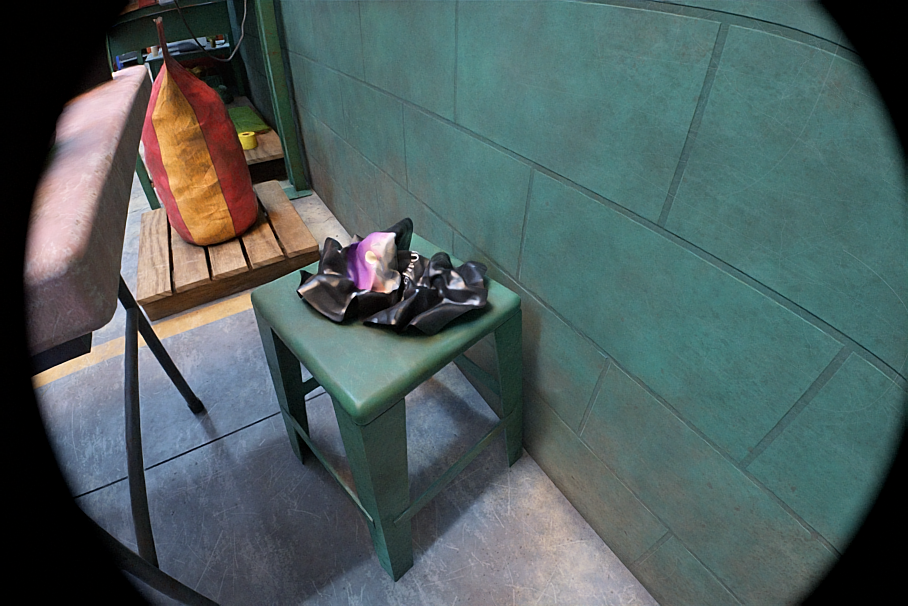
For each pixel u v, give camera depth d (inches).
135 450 17.78
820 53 9.10
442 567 25.86
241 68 107.05
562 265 21.53
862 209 9.67
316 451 24.15
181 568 23.80
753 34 10.45
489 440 26.34
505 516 28.85
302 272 20.37
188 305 44.35
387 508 20.13
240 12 82.76
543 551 26.93
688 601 21.39
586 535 27.86
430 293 19.74
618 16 13.88
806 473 13.35
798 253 11.66
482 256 28.36
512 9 18.03
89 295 5.70
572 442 26.67
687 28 12.03
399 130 32.76
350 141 44.28
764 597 16.29
